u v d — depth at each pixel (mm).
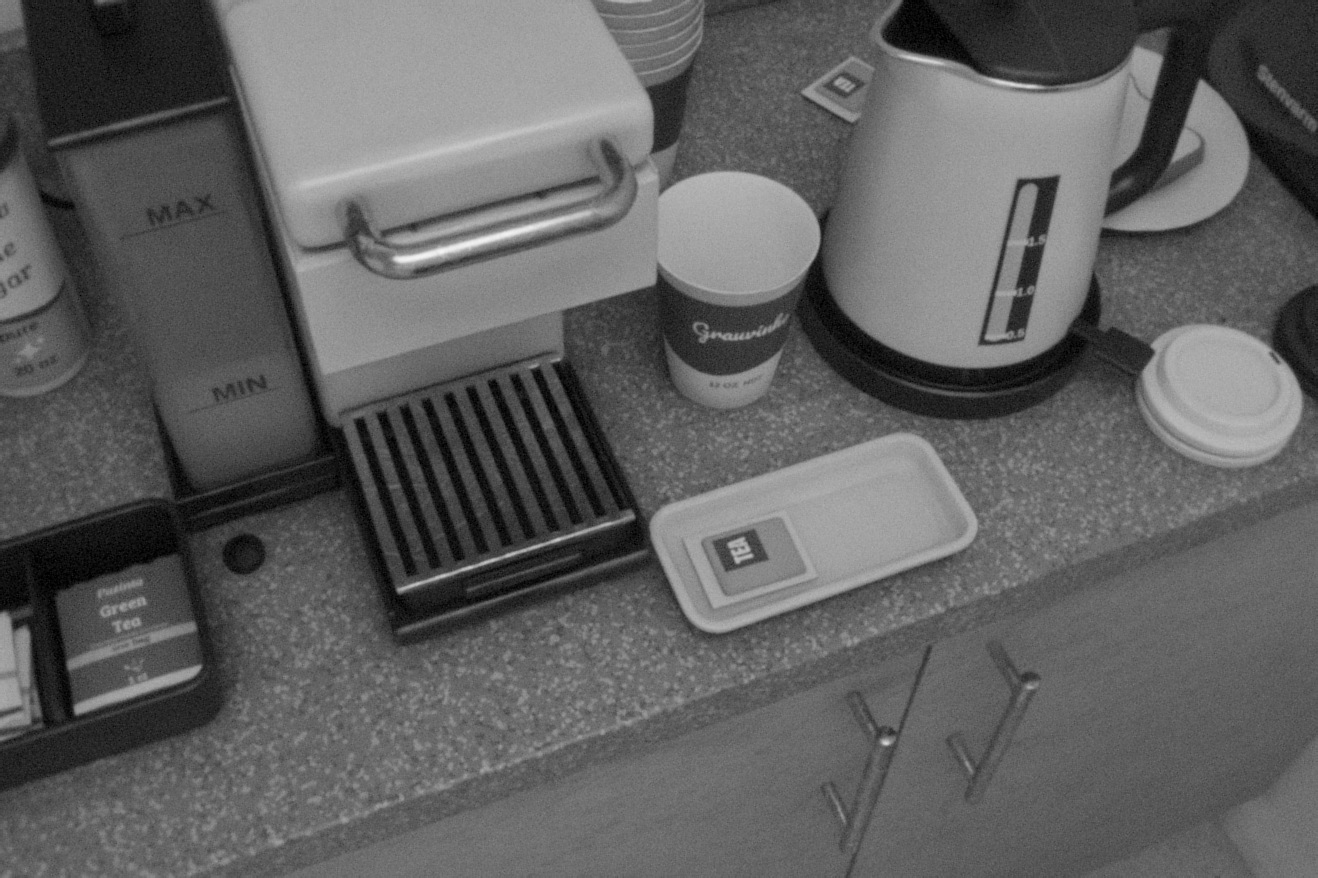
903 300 758
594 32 515
